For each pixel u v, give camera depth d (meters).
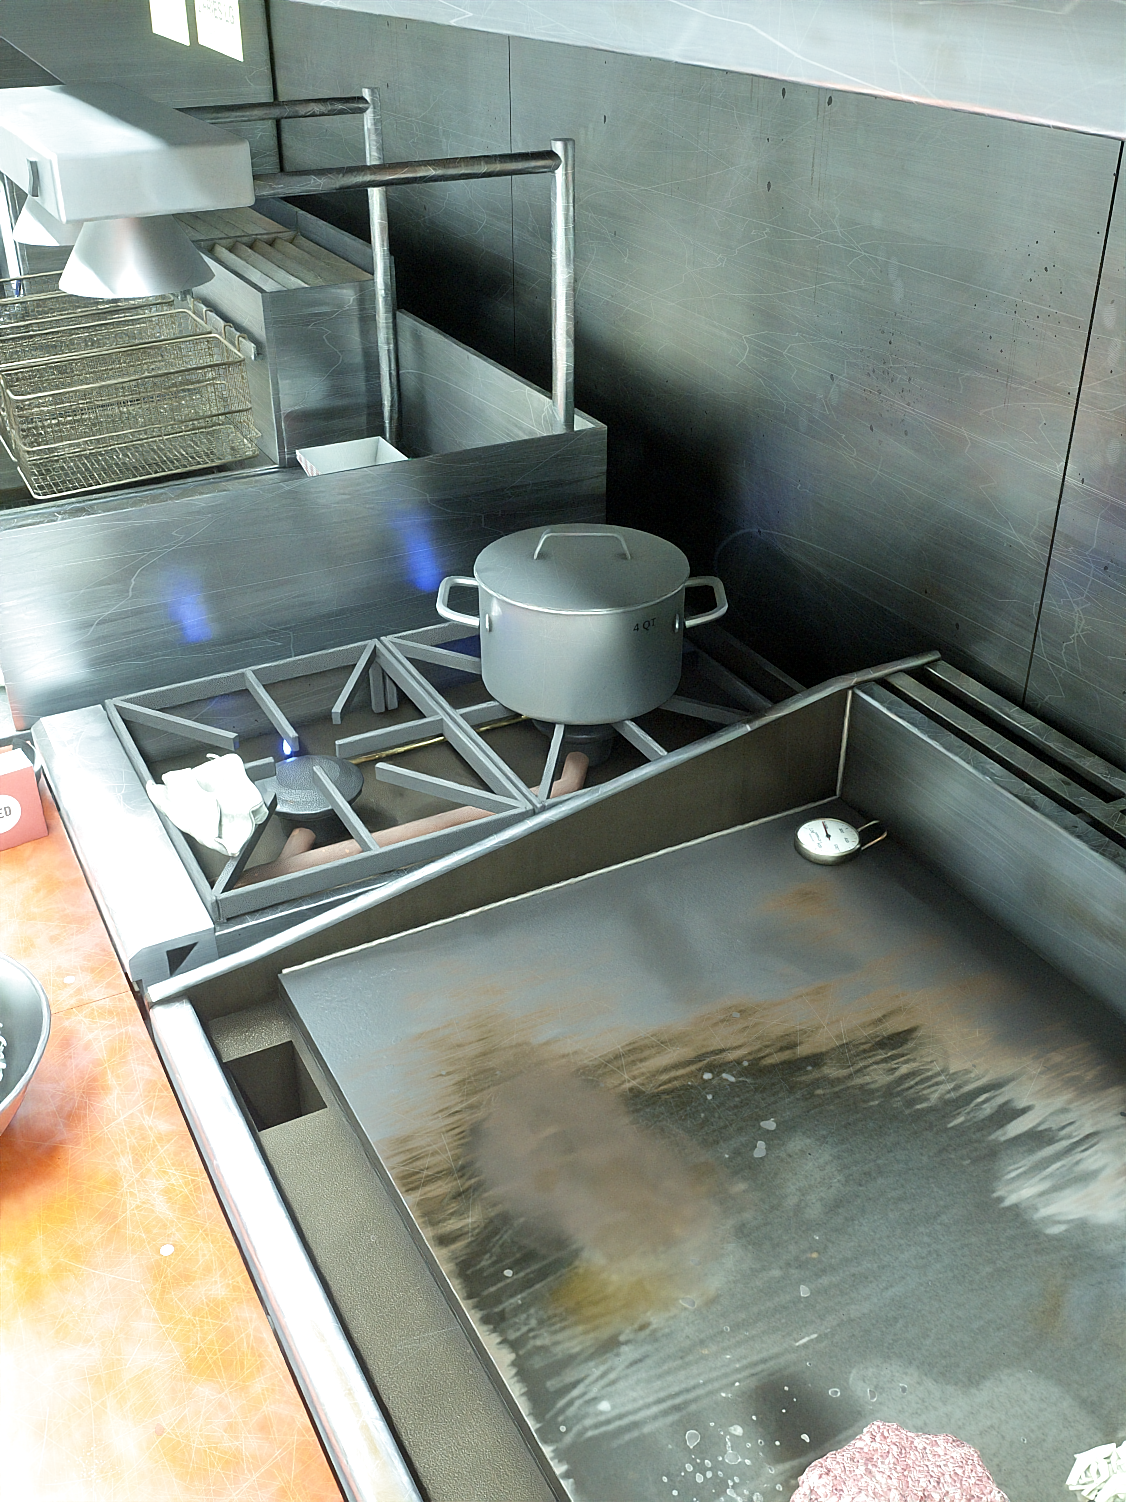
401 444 2.177
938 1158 0.949
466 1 0.472
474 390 1.871
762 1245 0.888
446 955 1.132
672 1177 0.936
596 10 0.403
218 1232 0.903
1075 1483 0.748
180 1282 0.870
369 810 1.392
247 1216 0.897
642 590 1.321
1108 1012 1.073
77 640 1.421
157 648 1.466
